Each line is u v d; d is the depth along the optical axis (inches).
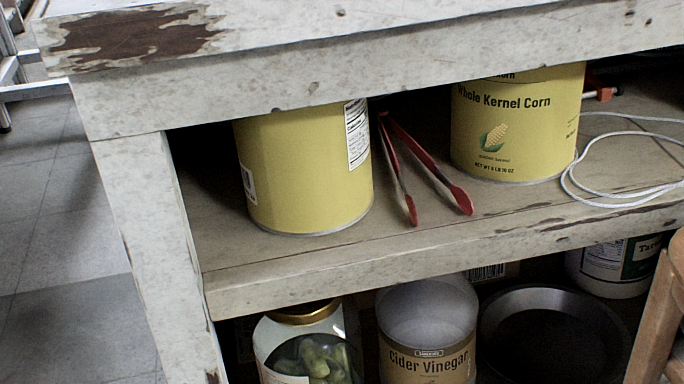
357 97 24.30
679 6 25.08
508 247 30.36
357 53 23.40
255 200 30.89
